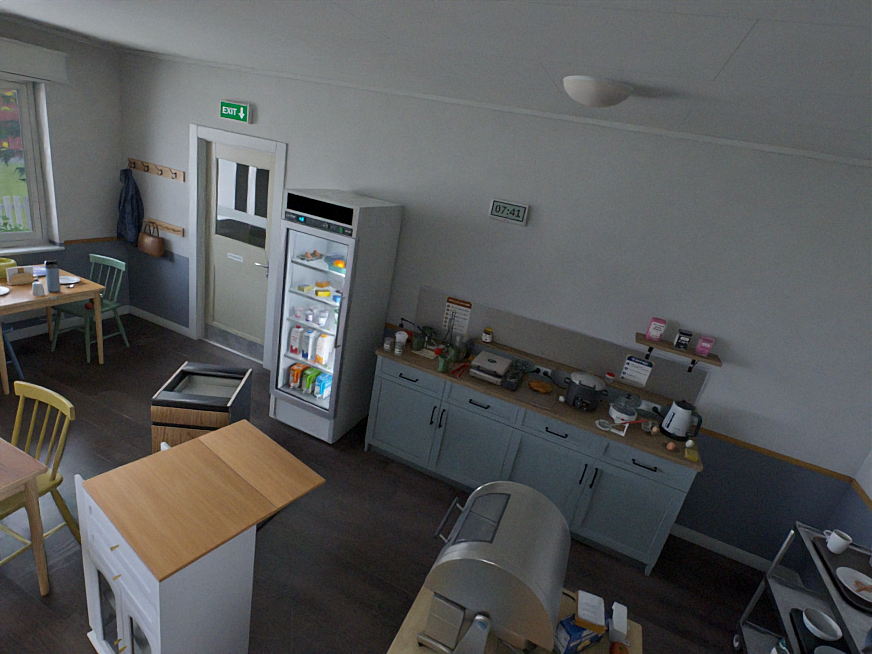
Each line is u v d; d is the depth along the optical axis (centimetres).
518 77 208.4
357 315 334.8
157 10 216.5
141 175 459.7
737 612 282.8
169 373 417.2
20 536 224.6
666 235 292.7
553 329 335.7
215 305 476.9
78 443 314.7
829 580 202.4
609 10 109.9
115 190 466.3
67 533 250.2
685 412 283.8
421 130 337.6
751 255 277.8
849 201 254.0
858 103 146.1
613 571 295.3
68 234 438.3
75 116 415.2
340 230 303.4
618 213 300.3
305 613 232.8
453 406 319.4
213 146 425.3
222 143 416.5
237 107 390.1
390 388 336.4
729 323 291.2
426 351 346.3
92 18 280.1
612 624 168.2
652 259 299.3
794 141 233.4
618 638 162.9
